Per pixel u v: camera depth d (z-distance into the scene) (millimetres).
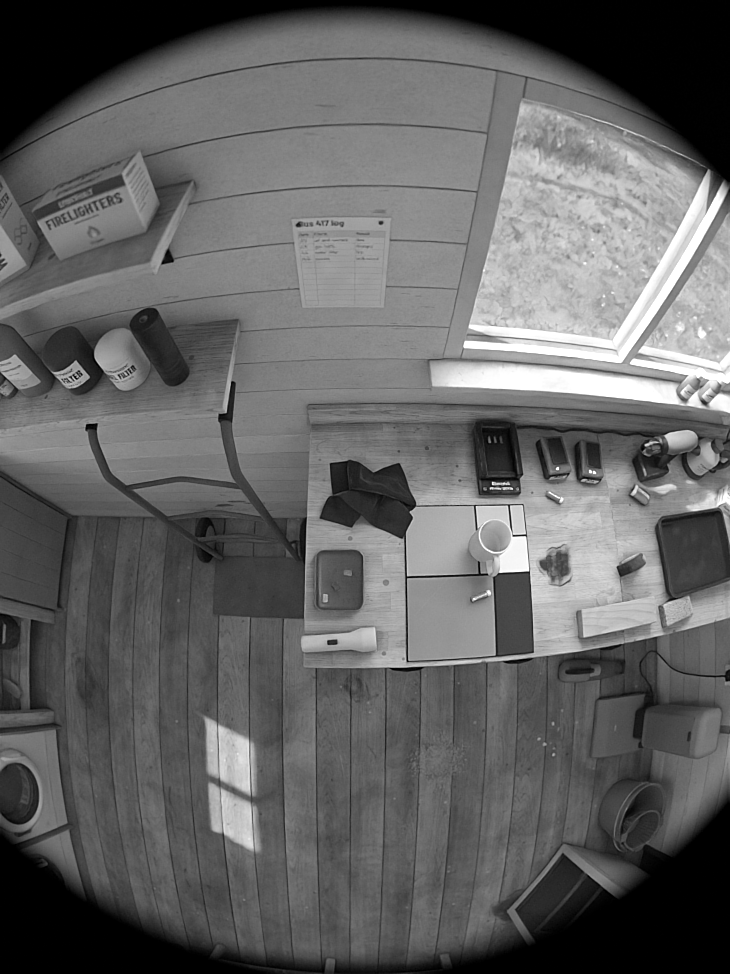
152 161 428
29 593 1591
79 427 1154
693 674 1318
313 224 578
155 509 1259
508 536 948
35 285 418
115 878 1327
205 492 1694
